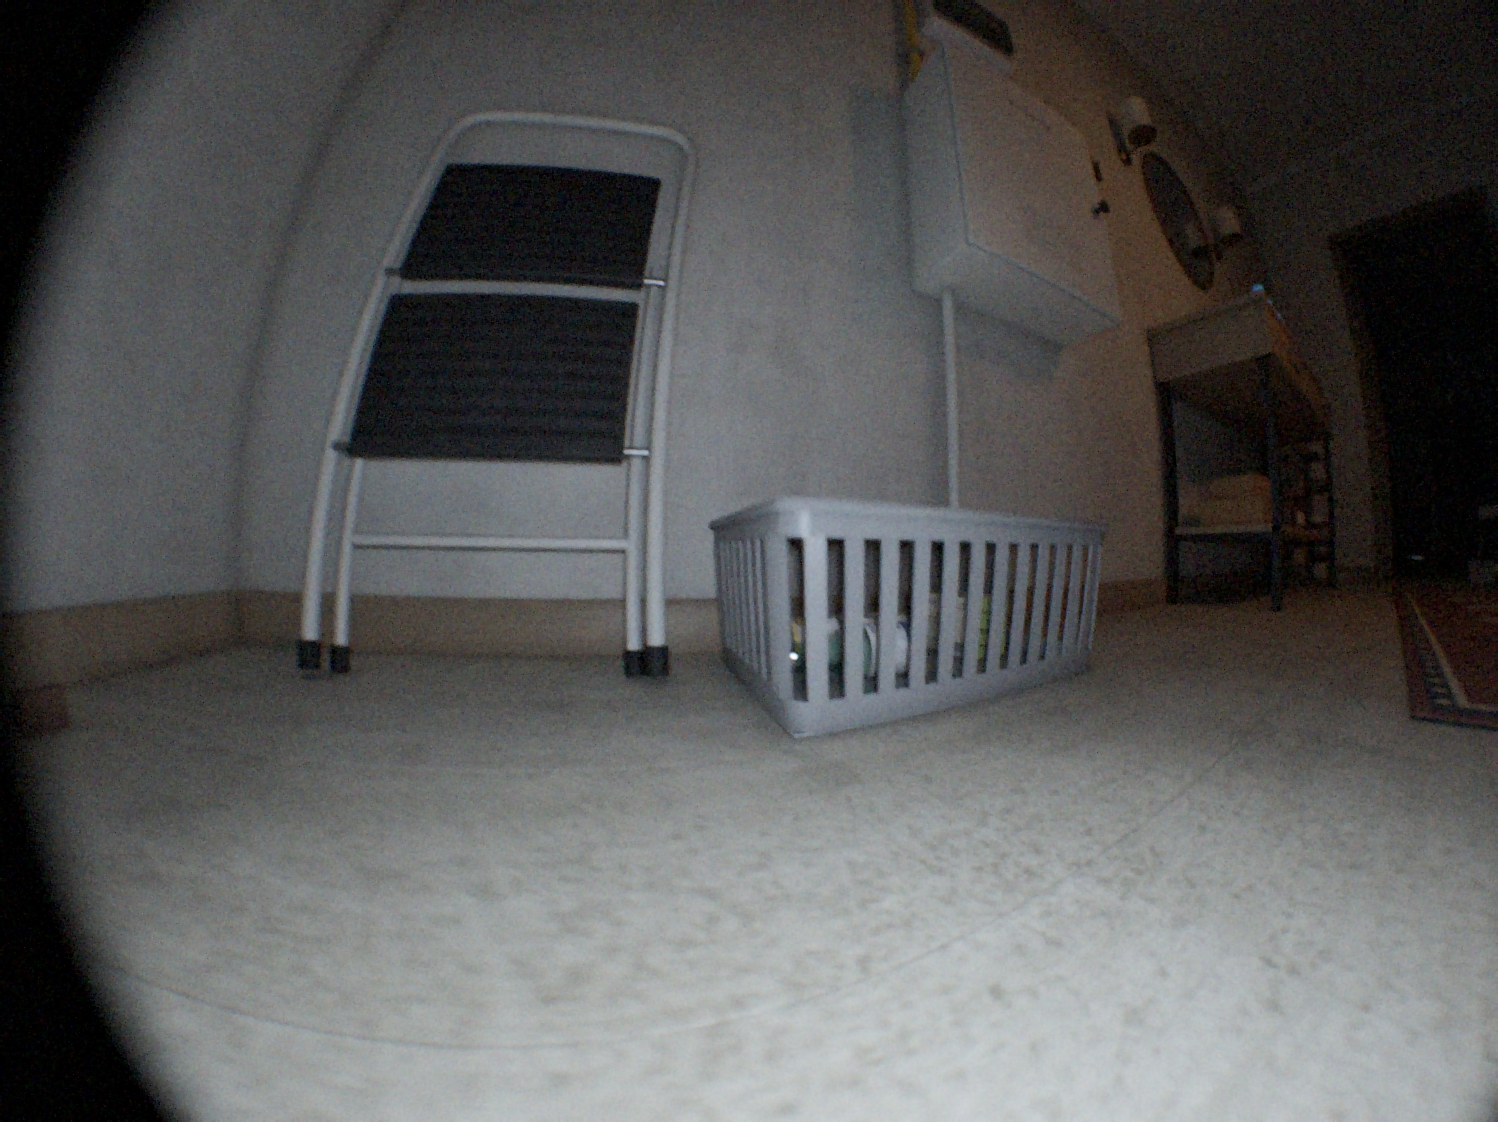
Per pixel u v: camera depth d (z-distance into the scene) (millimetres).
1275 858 132
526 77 477
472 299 405
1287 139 1619
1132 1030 82
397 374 356
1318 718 257
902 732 345
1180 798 204
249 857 79
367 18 278
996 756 293
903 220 789
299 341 357
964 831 206
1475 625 375
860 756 302
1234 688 371
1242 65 1310
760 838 201
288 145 256
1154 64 1526
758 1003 106
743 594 449
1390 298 2509
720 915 145
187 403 209
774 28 669
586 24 508
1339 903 92
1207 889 130
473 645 482
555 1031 81
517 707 335
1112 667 509
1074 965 113
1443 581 1231
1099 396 1040
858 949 132
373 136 369
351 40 273
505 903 125
